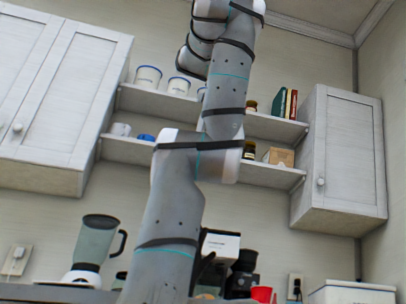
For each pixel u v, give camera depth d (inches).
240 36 47.99
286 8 126.43
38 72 80.53
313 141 97.40
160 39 109.67
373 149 102.32
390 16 120.55
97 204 83.98
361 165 98.51
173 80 97.76
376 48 123.25
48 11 101.60
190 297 62.30
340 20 130.36
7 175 75.51
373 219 93.04
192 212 40.87
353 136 102.03
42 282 55.62
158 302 35.37
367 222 94.31
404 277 83.09
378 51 121.48
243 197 96.25
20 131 73.92
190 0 119.87
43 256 76.22
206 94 46.58
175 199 40.57
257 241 92.32
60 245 78.07
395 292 84.38
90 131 78.55
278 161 96.10
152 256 37.47
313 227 96.17
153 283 36.24
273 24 127.42
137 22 109.67
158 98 92.58
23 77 78.96
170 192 40.87
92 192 84.76
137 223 84.98
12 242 75.54
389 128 104.00
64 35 86.49
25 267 74.40
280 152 97.53
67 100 80.19
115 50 89.16
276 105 106.61
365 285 80.40
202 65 58.85
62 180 77.23
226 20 48.67
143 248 38.03
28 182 77.66
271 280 89.21
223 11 48.51
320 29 132.00
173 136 44.25
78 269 71.52
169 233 38.78
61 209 81.14
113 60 87.79
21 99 76.79
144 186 89.20
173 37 111.55
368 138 103.49
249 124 100.72
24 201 79.49
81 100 81.21
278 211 97.73
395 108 103.99
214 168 44.11
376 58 121.43
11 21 84.02
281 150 97.80
